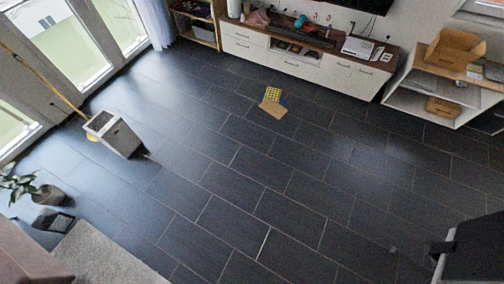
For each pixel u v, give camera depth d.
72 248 1.795
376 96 2.597
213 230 1.855
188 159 2.208
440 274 1.289
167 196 2.015
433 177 2.065
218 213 1.928
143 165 2.182
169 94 2.672
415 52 2.070
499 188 1.999
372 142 2.273
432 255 1.382
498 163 2.127
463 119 2.196
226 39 2.794
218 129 2.391
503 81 1.831
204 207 1.957
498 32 1.822
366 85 2.330
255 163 2.172
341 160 2.173
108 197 2.019
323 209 1.930
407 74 2.216
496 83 1.845
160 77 2.829
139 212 1.944
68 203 1.997
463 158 2.161
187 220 1.901
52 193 1.880
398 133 2.324
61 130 2.421
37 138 2.365
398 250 1.683
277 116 2.468
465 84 2.117
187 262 1.735
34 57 1.969
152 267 1.722
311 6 2.384
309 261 1.724
